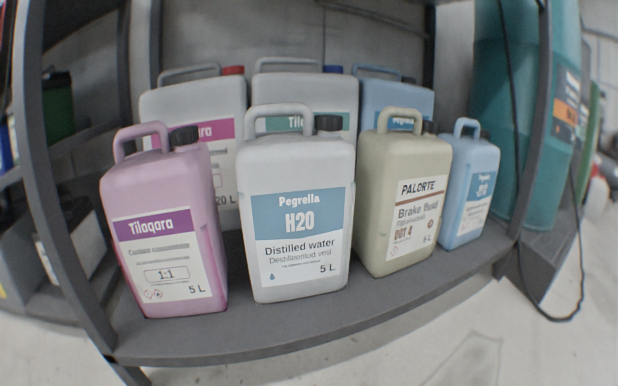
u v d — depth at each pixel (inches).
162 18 18.73
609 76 47.32
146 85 22.10
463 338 18.03
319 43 28.48
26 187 3.61
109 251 20.73
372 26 29.59
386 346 18.50
